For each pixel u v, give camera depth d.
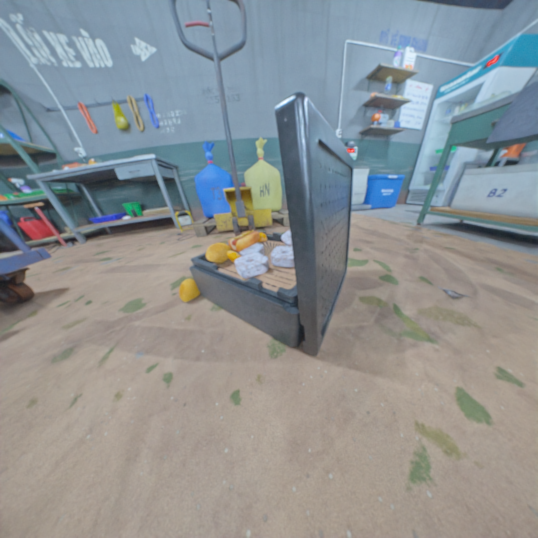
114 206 1.950
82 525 0.130
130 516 0.132
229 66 1.441
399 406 0.209
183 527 0.127
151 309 0.463
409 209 2.106
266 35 1.345
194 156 1.855
